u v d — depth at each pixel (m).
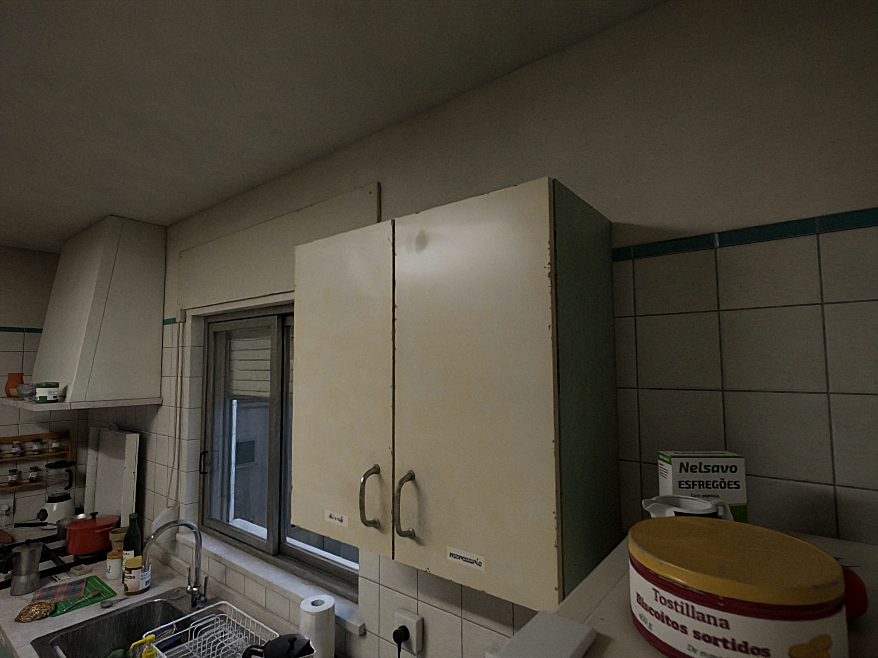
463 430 0.826
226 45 1.075
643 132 0.968
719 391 0.859
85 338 2.155
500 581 0.764
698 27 0.914
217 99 1.291
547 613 0.476
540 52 1.104
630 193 0.978
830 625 0.380
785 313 0.804
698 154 0.902
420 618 1.252
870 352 0.734
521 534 0.745
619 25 1.012
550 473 0.720
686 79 0.922
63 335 2.367
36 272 2.939
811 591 0.377
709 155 0.890
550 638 0.432
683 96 0.924
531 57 1.122
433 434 0.868
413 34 1.042
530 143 1.133
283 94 1.269
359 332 1.011
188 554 2.118
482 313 0.815
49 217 2.299
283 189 1.795
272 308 1.905
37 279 2.941
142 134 1.484
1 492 2.761
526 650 0.414
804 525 0.773
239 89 1.245
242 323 2.062
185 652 1.532
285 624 1.603
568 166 1.068
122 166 1.719
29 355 2.893
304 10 0.970
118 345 2.259
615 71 1.012
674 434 0.902
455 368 0.845
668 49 0.946
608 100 1.018
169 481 2.281
